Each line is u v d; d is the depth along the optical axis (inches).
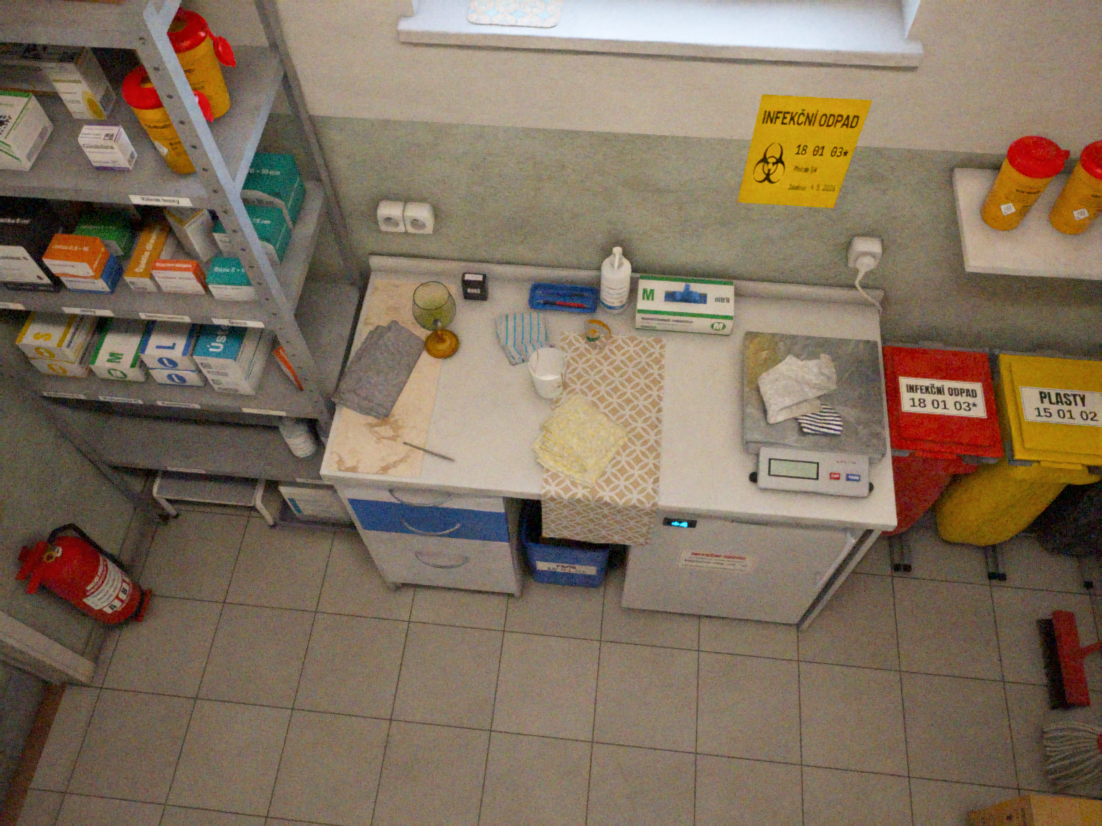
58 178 62.40
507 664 107.91
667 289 87.32
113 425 104.34
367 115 75.45
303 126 75.42
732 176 76.87
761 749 102.32
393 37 68.41
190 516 118.70
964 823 97.96
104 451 102.68
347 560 115.02
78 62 61.38
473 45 68.24
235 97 65.92
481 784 101.36
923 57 64.88
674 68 68.04
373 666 108.26
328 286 93.99
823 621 109.35
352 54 70.20
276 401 87.23
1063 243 69.00
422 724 104.77
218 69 62.65
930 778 100.30
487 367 86.58
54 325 86.05
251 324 74.17
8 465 90.89
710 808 99.44
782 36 64.27
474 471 81.12
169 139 59.22
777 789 100.20
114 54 68.68
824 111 69.87
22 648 94.77
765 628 109.14
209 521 118.27
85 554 94.70
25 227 71.33
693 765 101.69
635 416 83.37
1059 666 104.53
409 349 85.81
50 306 75.21
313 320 91.88
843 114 69.92
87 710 106.68
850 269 85.47
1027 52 63.61
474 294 89.68
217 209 61.89
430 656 108.65
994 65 64.80
